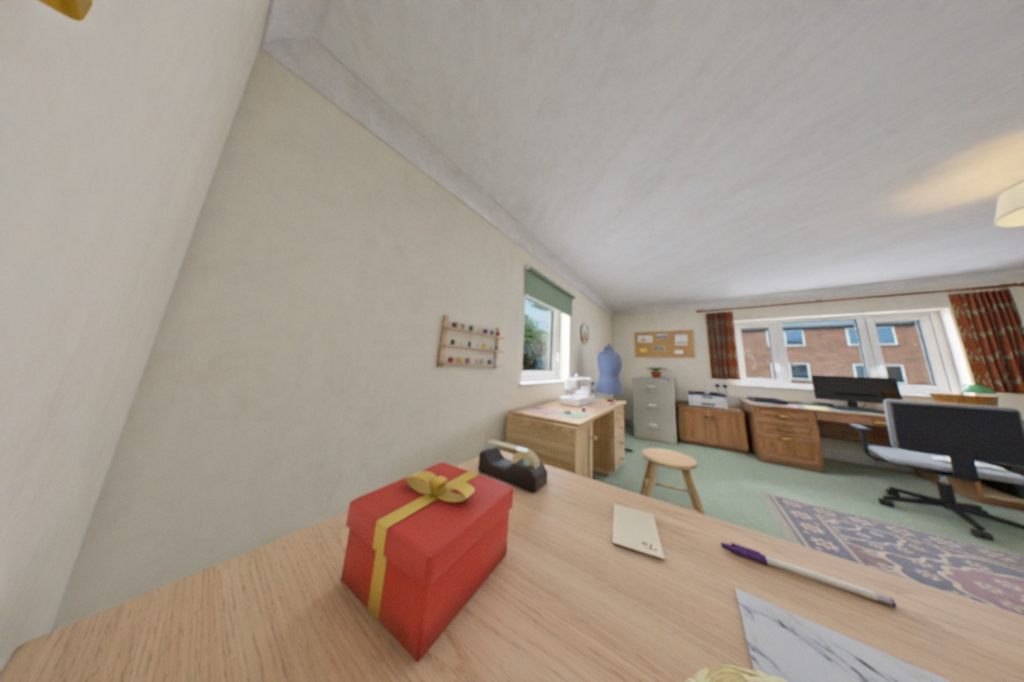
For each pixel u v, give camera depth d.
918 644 0.211
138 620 0.206
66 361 0.195
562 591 0.248
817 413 2.218
